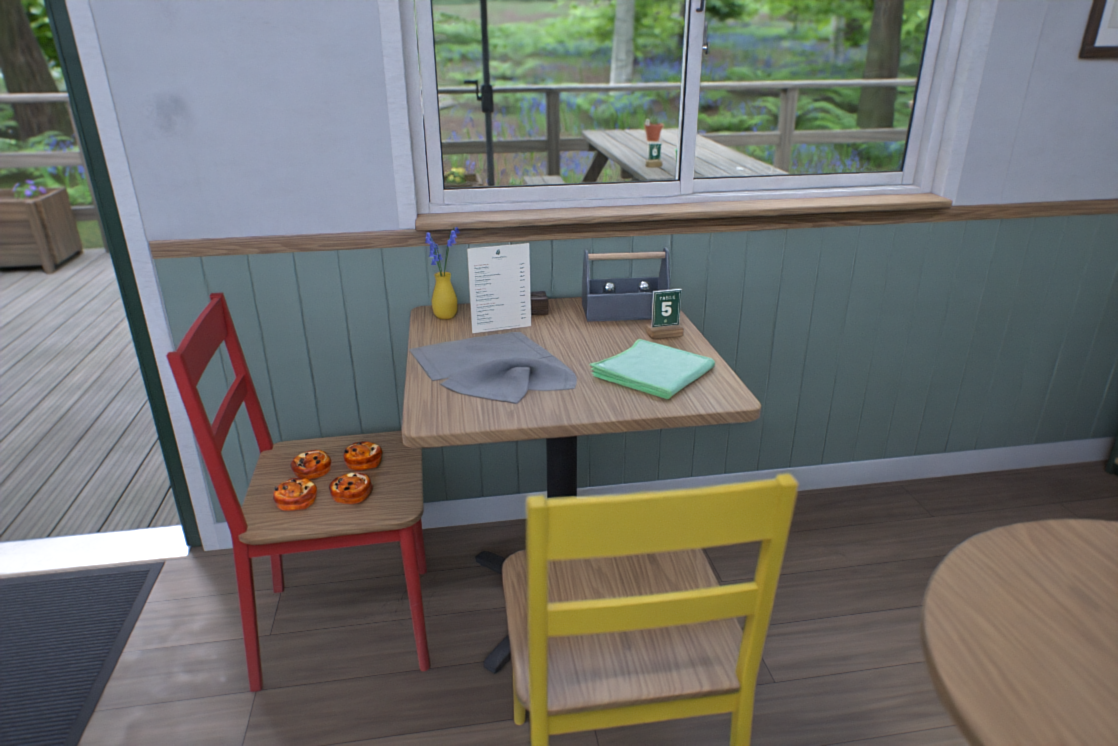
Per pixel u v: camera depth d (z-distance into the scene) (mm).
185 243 1883
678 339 1790
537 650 1113
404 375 2129
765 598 1128
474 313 1809
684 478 2437
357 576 2151
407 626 1973
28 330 3864
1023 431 2586
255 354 2033
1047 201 2236
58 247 4758
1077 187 2234
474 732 1680
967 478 2597
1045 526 1129
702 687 1227
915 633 1945
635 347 1702
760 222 2109
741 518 1039
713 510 1024
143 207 1838
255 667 1750
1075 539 1100
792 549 2253
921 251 2233
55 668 1843
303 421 2136
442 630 1960
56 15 1665
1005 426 2564
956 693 851
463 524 2369
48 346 3674
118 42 1688
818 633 1946
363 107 1826
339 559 2219
